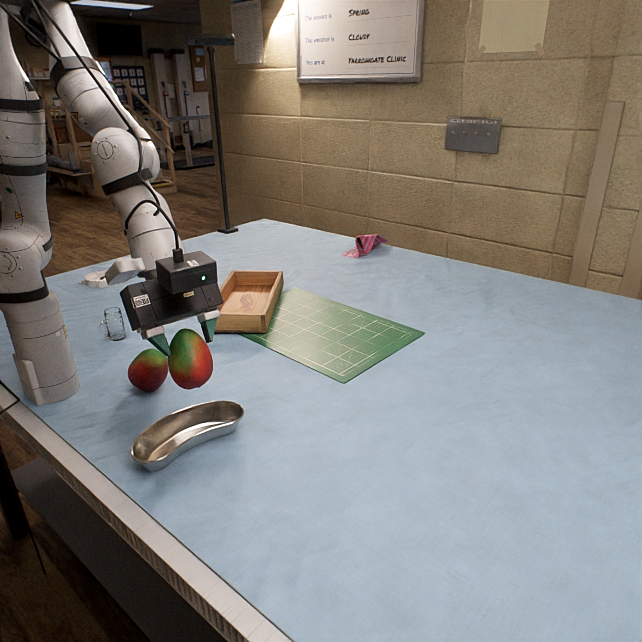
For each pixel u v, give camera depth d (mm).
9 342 1212
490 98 1759
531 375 1048
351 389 1010
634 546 665
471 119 1822
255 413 941
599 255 1595
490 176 1848
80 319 1324
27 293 881
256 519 715
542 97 1649
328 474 794
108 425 914
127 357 1139
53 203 6484
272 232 2051
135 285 700
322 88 2222
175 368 730
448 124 1886
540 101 1657
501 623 574
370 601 600
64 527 1466
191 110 11215
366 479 783
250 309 1332
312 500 745
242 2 2368
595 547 665
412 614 585
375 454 835
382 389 1008
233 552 665
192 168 8855
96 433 894
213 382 1040
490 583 620
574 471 793
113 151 692
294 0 2157
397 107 2009
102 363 1116
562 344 1167
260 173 2666
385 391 1002
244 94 2556
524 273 1881
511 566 641
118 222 5567
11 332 921
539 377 1040
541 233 1792
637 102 1402
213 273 677
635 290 1555
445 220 2029
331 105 2220
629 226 1513
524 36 1626
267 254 1794
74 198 6745
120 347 1182
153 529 705
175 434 884
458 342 1182
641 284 1540
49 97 9095
